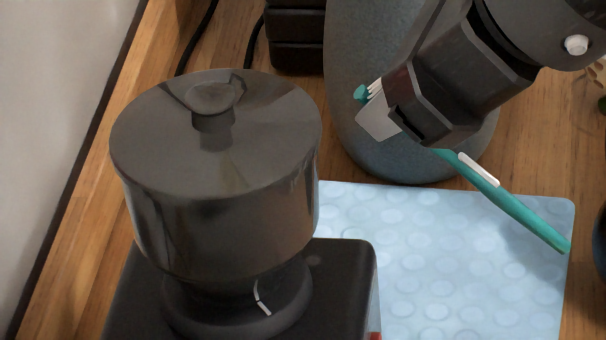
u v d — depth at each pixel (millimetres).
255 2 1586
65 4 1321
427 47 896
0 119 1179
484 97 895
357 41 1274
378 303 1030
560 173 1352
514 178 1351
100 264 1302
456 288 1247
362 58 1277
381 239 1297
